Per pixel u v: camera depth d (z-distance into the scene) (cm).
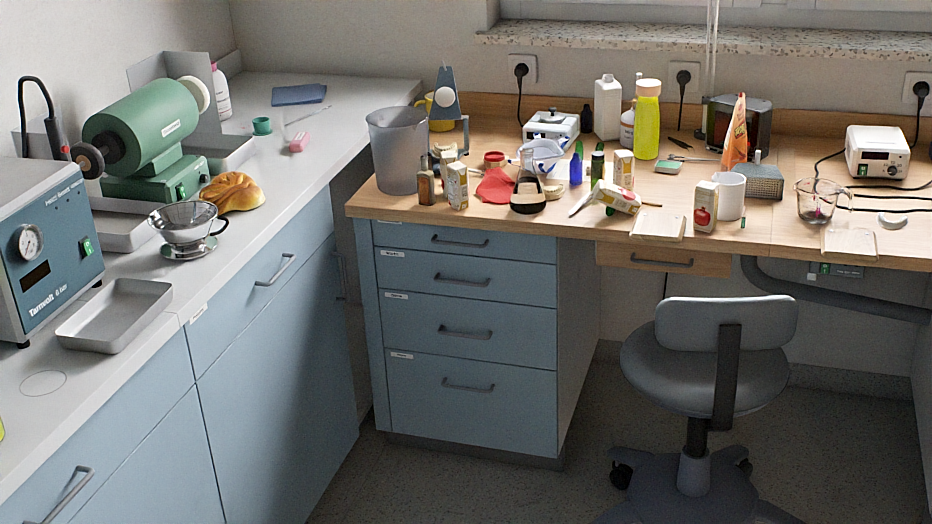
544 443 255.5
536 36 266.6
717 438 275.9
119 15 246.6
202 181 221.7
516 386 249.8
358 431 268.6
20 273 163.4
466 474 268.3
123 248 197.0
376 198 238.8
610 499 256.6
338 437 255.6
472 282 235.8
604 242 223.4
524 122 278.9
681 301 189.2
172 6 267.7
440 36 279.2
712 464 242.5
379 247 243.1
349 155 241.8
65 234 173.5
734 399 194.9
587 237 220.5
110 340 168.5
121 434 165.4
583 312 273.2
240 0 293.5
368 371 293.6
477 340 246.9
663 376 208.8
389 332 254.4
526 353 244.1
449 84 256.4
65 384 157.9
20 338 166.1
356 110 265.7
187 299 180.2
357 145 245.9
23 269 164.0
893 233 209.0
